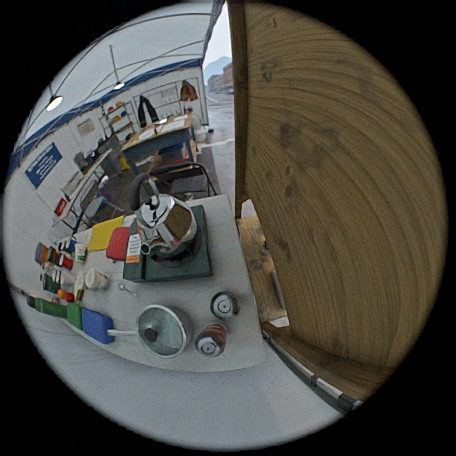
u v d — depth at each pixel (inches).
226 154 88.07
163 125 51.27
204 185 44.71
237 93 11.41
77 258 16.20
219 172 75.89
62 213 31.83
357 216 4.14
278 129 9.13
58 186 34.47
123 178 87.34
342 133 3.51
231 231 20.95
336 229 5.84
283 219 12.88
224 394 6.84
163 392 5.83
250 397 5.62
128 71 33.05
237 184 26.56
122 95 58.80
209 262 15.63
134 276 13.90
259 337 12.36
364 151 2.71
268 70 5.58
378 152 1.98
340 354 3.29
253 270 29.43
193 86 74.92
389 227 2.23
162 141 45.34
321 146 5.38
